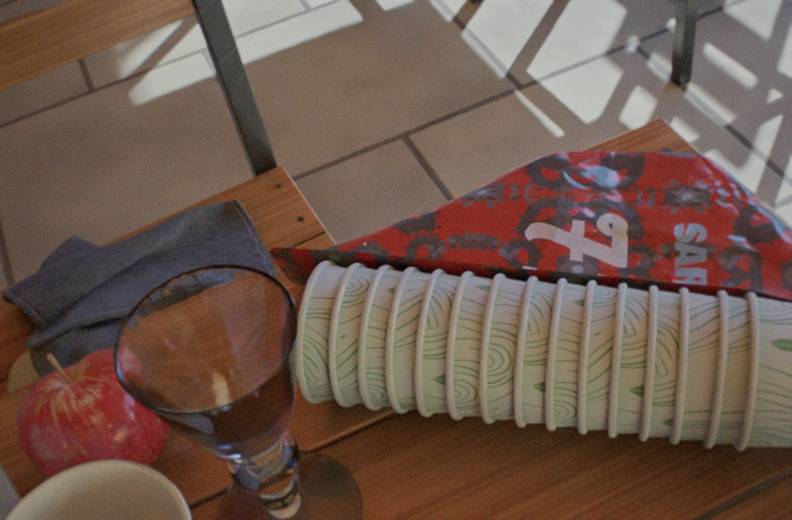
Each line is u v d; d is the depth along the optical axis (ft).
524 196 2.128
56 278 3.221
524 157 5.695
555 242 2.031
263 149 3.633
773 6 6.338
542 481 1.675
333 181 5.784
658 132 2.218
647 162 2.148
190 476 1.779
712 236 1.978
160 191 5.942
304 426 1.818
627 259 1.973
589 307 1.581
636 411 1.560
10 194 6.127
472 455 1.729
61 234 5.808
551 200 2.112
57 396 1.633
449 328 1.607
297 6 7.105
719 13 6.365
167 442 1.836
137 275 3.315
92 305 3.156
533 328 1.586
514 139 5.812
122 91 6.700
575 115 5.881
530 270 1.707
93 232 5.780
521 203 2.115
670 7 6.480
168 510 1.431
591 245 2.012
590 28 6.442
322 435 1.799
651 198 2.077
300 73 6.549
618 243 2.006
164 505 1.427
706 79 5.939
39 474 1.827
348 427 1.803
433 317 1.629
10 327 3.316
